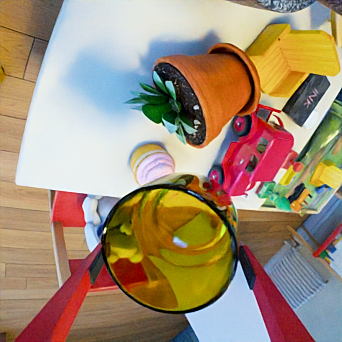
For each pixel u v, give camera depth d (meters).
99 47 0.242
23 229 1.011
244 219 1.812
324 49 0.268
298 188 0.827
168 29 0.259
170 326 2.873
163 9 0.242
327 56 0.278
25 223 0.997
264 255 2.590
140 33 0.250
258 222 1.960
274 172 0.380
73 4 0.203
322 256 1.904
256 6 0.165
